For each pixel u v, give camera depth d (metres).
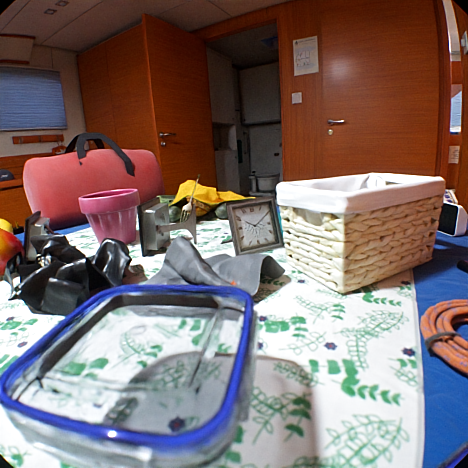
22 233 0.884
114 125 2.705
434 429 0.175
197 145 2.657
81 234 0.803
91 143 2.962
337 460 0.166
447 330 0.252
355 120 2.055
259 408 0.214
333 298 0.368
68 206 0.880
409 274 0.414
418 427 0.178
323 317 0.329
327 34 1.960
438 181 0.392
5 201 1.944
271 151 4.303
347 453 0.170
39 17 1.836
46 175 0.836
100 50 2.523
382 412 0.197
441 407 0.192
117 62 2.458
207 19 2.378
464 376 0.216
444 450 0.155
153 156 1.148
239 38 2.890
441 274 0.405
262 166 4.450
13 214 2.006
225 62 3.194
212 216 0.909
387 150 2.005
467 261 0.438
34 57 2.344
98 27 2.258
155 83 2.116
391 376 0.230
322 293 0.383
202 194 0.866
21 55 2.194
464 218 0.542
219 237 0.675
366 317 0.320
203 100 2.673
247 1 2.094
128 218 0.648
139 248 0.636
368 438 0.178
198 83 2.579
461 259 0.448
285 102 2.390
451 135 1.942
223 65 3.164
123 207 0.621
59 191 0.862
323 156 2.366
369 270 0.380
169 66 2.225
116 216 0.624
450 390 0.205
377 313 0.325
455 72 1.862
